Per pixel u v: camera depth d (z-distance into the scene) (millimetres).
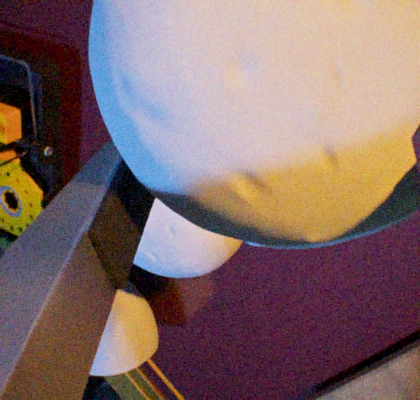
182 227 253
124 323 315
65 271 90
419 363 257
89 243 99
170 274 271
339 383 289
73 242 95
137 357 321
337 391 285
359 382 276
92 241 99
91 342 93
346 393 282
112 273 102
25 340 77
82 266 95
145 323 325
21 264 94
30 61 304
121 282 103
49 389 79
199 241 254
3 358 75
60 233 98
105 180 111
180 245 256
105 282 101
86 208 103
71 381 84
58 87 309
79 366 88
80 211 103
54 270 89
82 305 92
